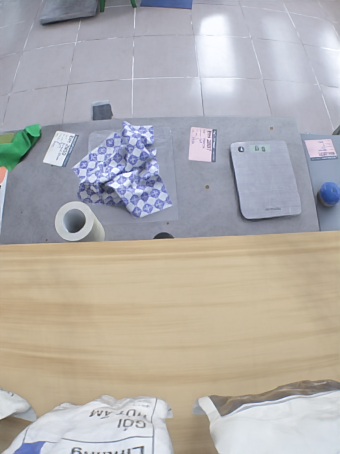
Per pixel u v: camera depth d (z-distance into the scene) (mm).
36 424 180
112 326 279
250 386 267
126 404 228
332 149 949
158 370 270
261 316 285
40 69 1915
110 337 277
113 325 280
